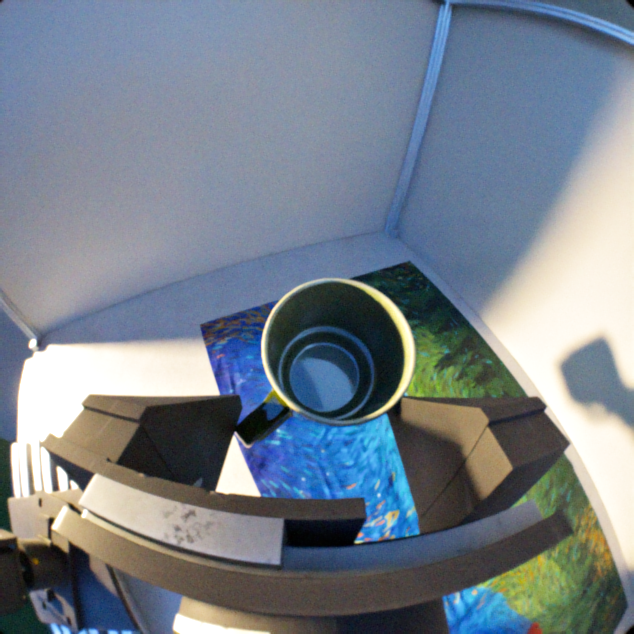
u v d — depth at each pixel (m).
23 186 0.159
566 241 0.250
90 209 0.258
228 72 0.221
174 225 0.365
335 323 0.196
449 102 0.323
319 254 0.536
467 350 0.407
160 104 0.213
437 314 0.456
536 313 0.338
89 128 0.178
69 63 0.093
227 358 0.359
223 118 0.273
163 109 0.220
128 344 0.351
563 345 0.295
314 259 0.524
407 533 0.221
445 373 0.374
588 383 0.251
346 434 0.305
